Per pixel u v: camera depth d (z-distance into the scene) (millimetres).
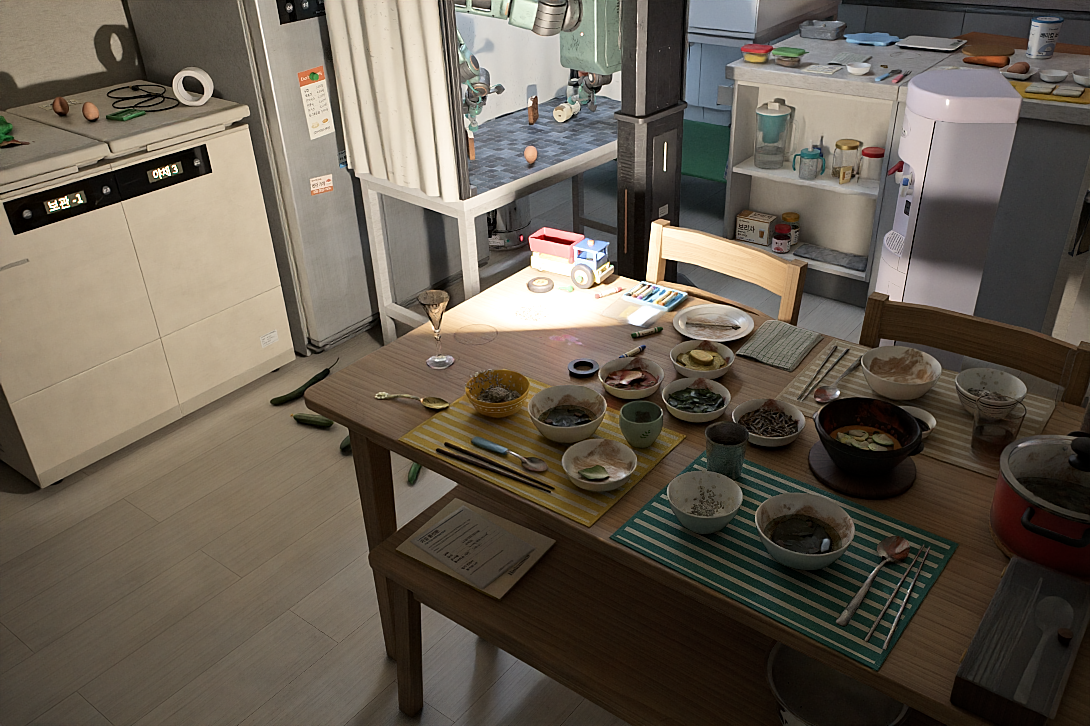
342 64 2852
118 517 2692
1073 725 1126
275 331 3264
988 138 2618
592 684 1571
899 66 3374
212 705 2109
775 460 1588
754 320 2021
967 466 1554
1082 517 1258
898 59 3463
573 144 3201
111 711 2108
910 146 2748
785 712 1421
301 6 2853
